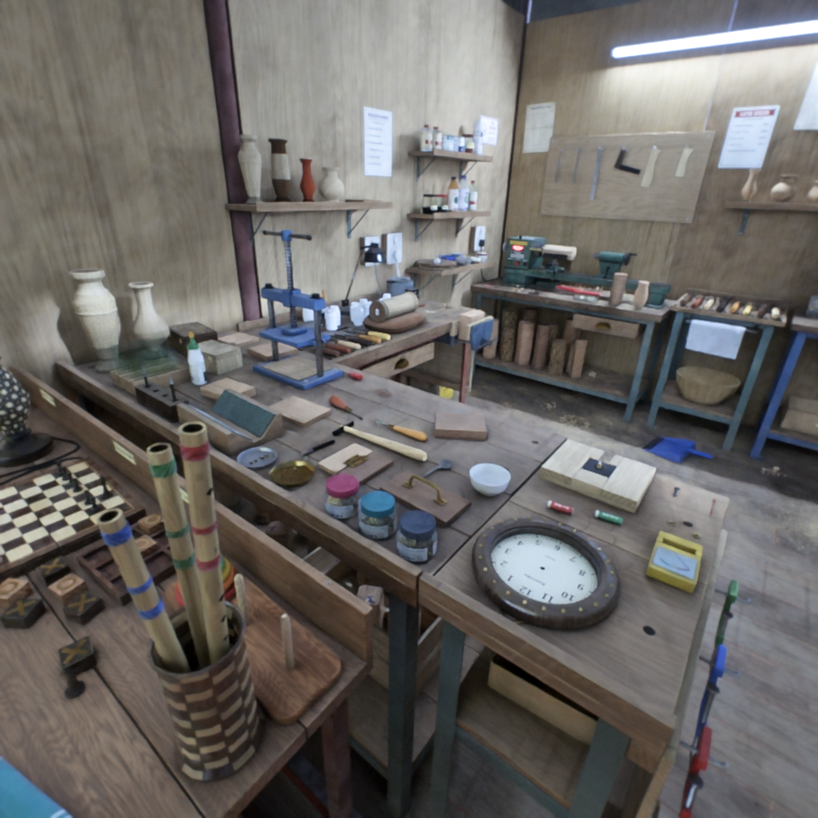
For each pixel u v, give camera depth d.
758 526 2.162
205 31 1.641
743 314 2.507
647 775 0.686
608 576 0.742
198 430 0.391
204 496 0.403
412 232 2.835
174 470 0.435
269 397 1.396
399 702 0.933
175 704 0.491
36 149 1.375
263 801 0.985
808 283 2.693
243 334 1.924
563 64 3.087
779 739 1.314
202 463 0.388
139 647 0.694
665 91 2.809
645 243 3.129
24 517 0.915
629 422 3.101
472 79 2.883
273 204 1.807
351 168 2.326
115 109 1.499
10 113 1.311
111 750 0.567
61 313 1.536
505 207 3.645
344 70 2.136
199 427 0.389
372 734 1.134
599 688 0.576
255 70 1.817
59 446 1.207
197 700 0.488
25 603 0.731
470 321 2.314
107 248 1.589
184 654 0.553
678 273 3.069
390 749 1.022
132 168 1.581
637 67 2.854
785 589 1.818
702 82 2.694
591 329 3.042
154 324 1.615
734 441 2.908
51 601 0.765
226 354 1.553
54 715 0.603
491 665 0.870
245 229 1.948
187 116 1.671
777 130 2.568
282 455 1.099
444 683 0.818
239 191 1.882
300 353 1.768
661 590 0.753
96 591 0.786
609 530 0.884
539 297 3.156
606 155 3.090
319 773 1.210
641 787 0.715
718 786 1.205
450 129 2.849
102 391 1.348
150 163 1.620
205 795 0.528
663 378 2.886
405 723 0.962
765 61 2.511
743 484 2.475
